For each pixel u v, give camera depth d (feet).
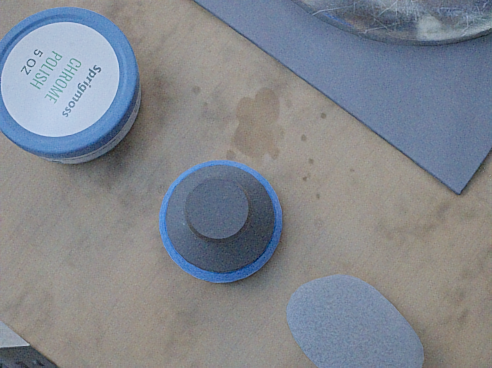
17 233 1.496
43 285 1.474
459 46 1.566
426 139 1.523
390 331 1.382
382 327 1.384
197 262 1.397
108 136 1.419
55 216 1.503
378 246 1.490
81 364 1.441
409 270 1.480
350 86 1.546
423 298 1.468
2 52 1.439
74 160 1.488
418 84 1.547
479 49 1.565
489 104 1.539
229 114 1.547
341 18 1.546
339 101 1.539
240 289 1.473
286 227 1.498
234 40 1.582
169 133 1.539
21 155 1.530
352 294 1.404
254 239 1.402
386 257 1.485
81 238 1.494
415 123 1.530
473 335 1.452
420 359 1.375
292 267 1.482
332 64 1.556
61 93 1.423
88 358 1.444
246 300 1.468
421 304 1.465
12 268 1.481
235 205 1.315
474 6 1.520
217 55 1.575
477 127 1.528
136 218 1.502
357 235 1.495
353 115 1.536
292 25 1.575
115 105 1.418
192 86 1.560
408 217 1.502
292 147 1.533
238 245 1.397
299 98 1.554
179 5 1.599
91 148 1.420
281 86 1.560
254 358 1.445
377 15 1.528
